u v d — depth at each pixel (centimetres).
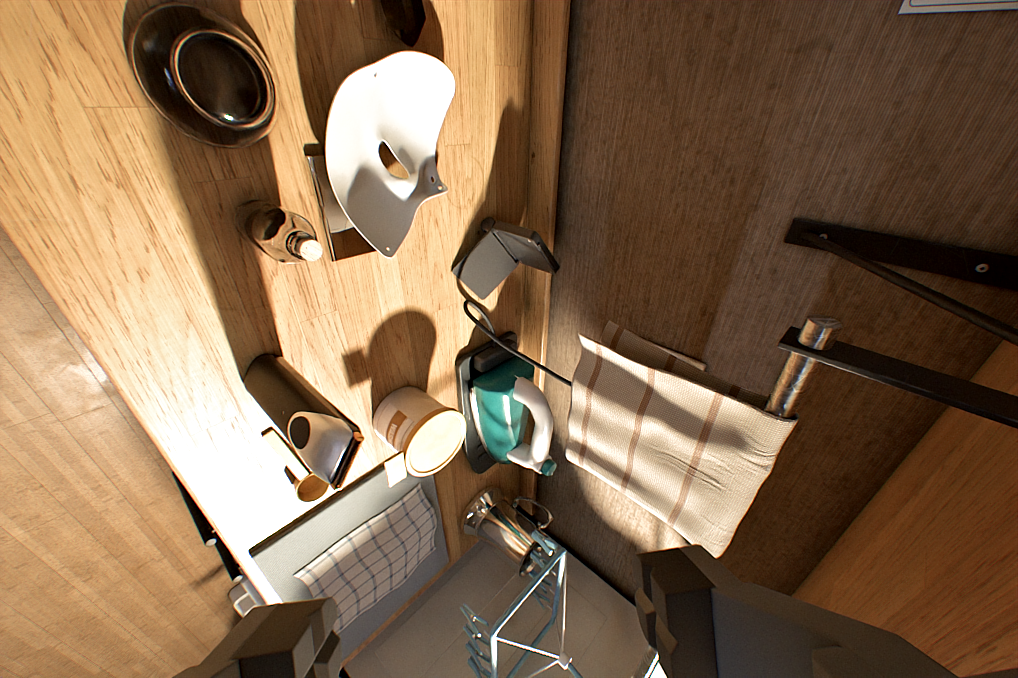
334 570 56.5
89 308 28.3
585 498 81.5
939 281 33.9
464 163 47.1
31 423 89.1
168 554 123.1
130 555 115.1
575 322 63.9
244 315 35.9
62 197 25.4
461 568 87.8
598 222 53.8
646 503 32.9
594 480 77.1
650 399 28.5
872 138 33.2
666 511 31.8
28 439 89.8
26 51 22.4
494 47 44.0
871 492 44.3
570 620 79.6
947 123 30.2
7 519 92.4
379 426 51.0
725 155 40.8
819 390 43.7
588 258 57.3
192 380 34.9
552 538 97.7
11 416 86.4
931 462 33.8
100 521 106.3
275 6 29.4
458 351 59.3
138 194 27.9
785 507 52.1
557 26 44.6
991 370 31.7
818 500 48.8
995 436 26.2
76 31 23.4
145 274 29.8
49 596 104.4
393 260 45.1
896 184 33.3
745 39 36.1
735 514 27.8
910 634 24.1
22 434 88.7
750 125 38.4
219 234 32.2
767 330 44.8
